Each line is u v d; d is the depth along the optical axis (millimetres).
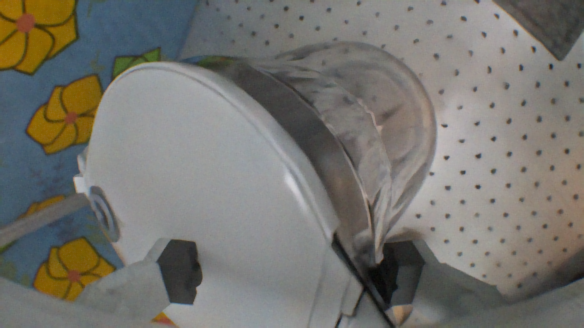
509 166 256
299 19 317
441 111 277
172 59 412
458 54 250
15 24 169
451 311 72
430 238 322
